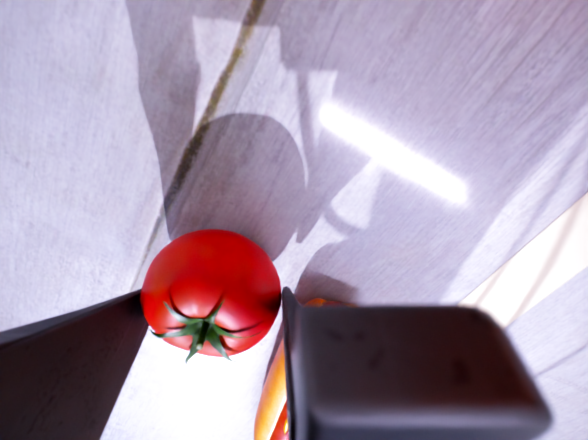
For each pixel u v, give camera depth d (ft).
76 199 0.456
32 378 0.255
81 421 0.314
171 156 0.420
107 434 0.832
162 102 0.384
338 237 0.488
